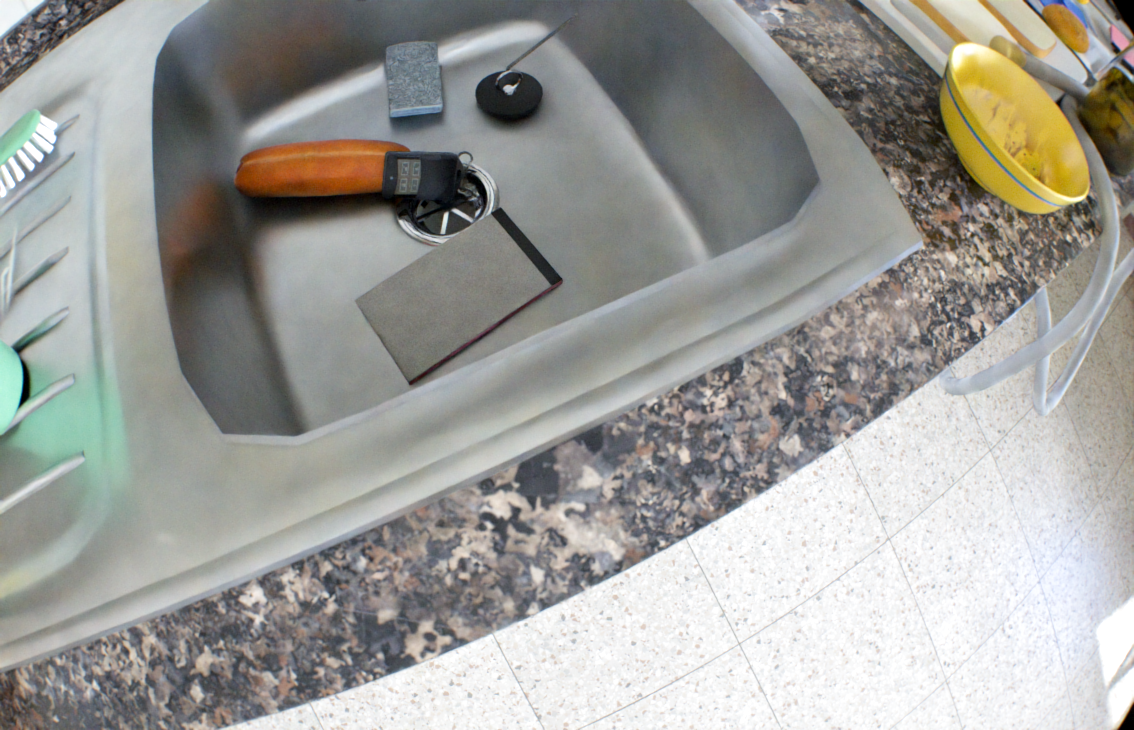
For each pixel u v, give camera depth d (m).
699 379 0.244
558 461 0.231
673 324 0.248
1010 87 0.282
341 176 0.420
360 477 0.223
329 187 0.424
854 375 0.248
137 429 0.223
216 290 0.322
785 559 1.086
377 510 0.218
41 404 0.232
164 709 0.185
